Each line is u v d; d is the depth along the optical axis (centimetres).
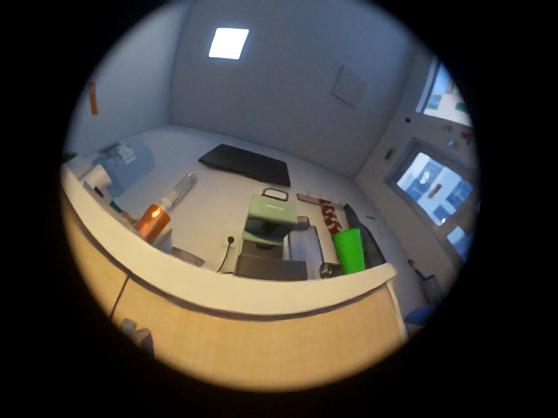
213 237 51.1
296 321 6.9
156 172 67.0
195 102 150.8
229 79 131.3
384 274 11.3
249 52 103.2
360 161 209.5
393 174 146.6
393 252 74.9
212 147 134.5
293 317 7.3
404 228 93.4
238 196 81.9
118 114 54.9
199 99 148.3
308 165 198.3
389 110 128.4
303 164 192.5
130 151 33.2
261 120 176.7
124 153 29.7
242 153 128.9
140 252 5.9
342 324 6.2
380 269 12.3
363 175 209.2
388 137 148.3
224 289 7.4
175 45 68.0
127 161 31.4
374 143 178.8
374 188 173.1
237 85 138.7
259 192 93.6
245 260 15.9
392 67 72.3
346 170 227.2
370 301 8.5
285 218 28.2
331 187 154.5
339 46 81.3
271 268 16.0
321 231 78.5
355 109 146.2
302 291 8.9
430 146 67.8
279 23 67.8
